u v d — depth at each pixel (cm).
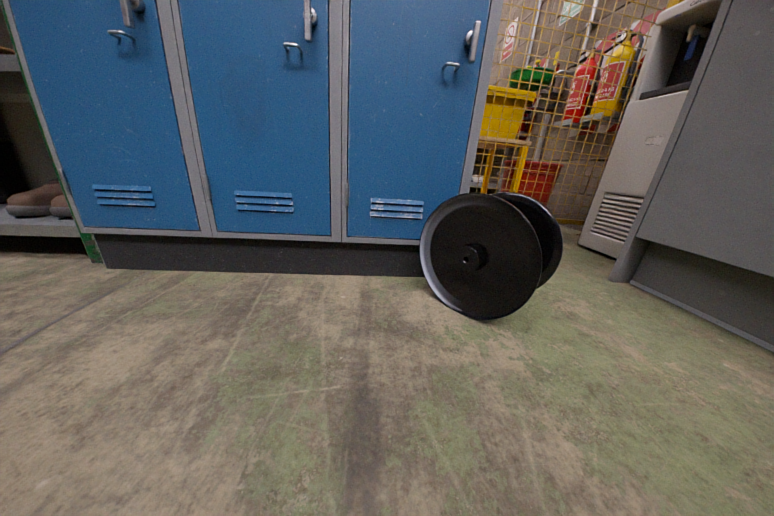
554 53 165.3
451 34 43.1
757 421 29.3
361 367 34.6
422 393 31.2
